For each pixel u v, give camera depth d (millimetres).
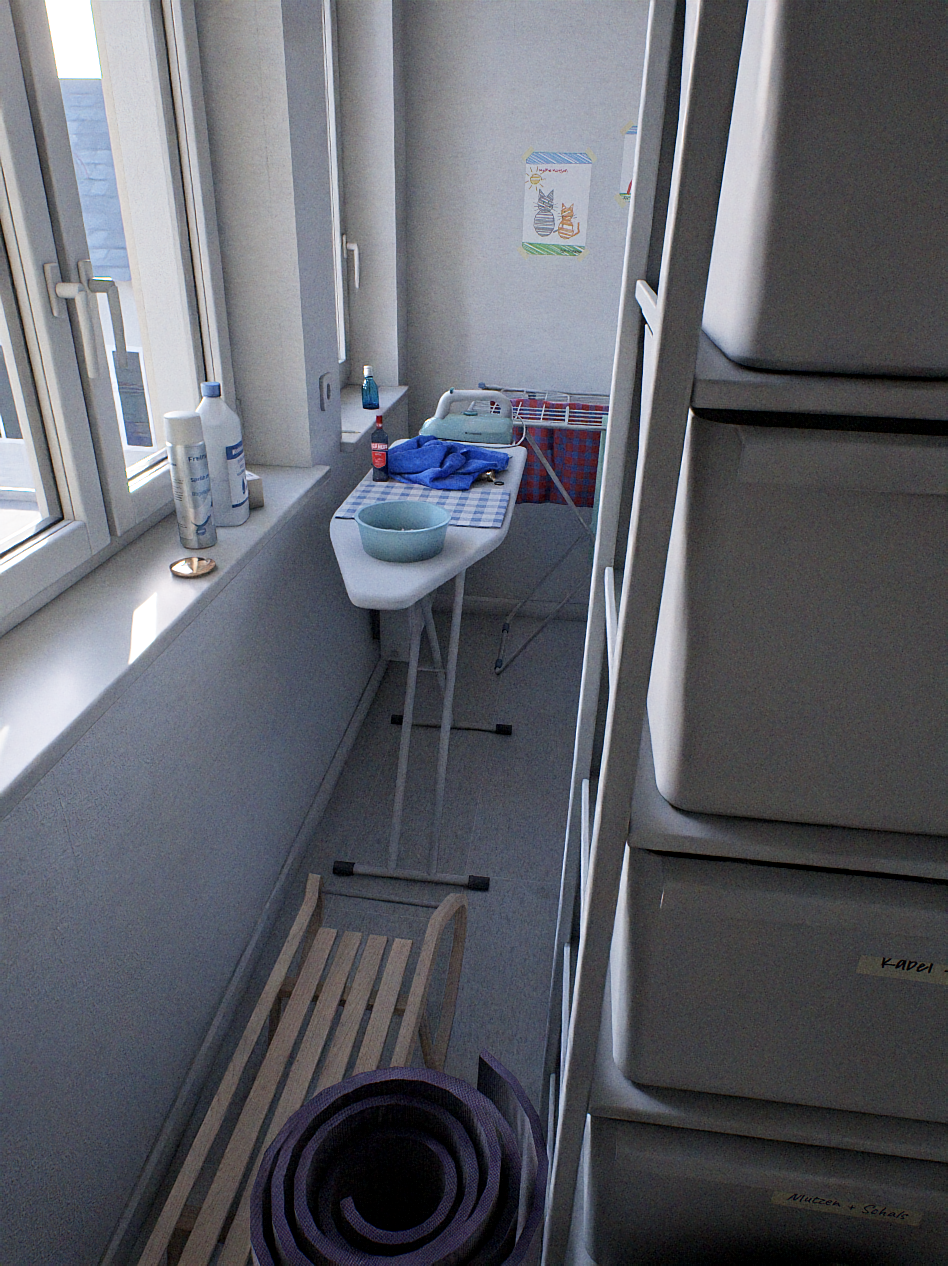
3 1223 1000
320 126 1837
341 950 1565
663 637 535
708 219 364
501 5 2488
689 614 469
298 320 1819
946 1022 584
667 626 513
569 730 2674
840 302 389
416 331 2949
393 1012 1453
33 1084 1039
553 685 2923
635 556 440
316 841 2179
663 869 528
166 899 1375
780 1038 615
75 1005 1122
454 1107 471
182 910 1441
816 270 383
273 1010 1535
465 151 2675
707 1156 643
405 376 2984
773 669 475
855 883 520
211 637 1471
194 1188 1408
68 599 1294
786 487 419
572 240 2755
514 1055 1645
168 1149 1429
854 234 374
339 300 2665
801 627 459
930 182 360
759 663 474
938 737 484
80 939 1121
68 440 1264
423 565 1535
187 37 1523
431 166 2706
